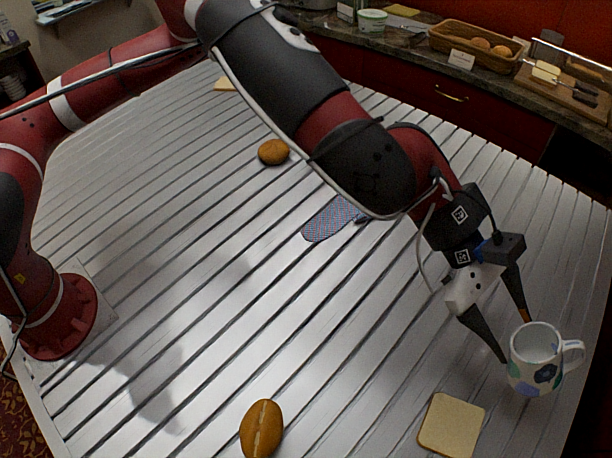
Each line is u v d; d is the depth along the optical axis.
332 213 0.812
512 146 1.195
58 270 0.724
